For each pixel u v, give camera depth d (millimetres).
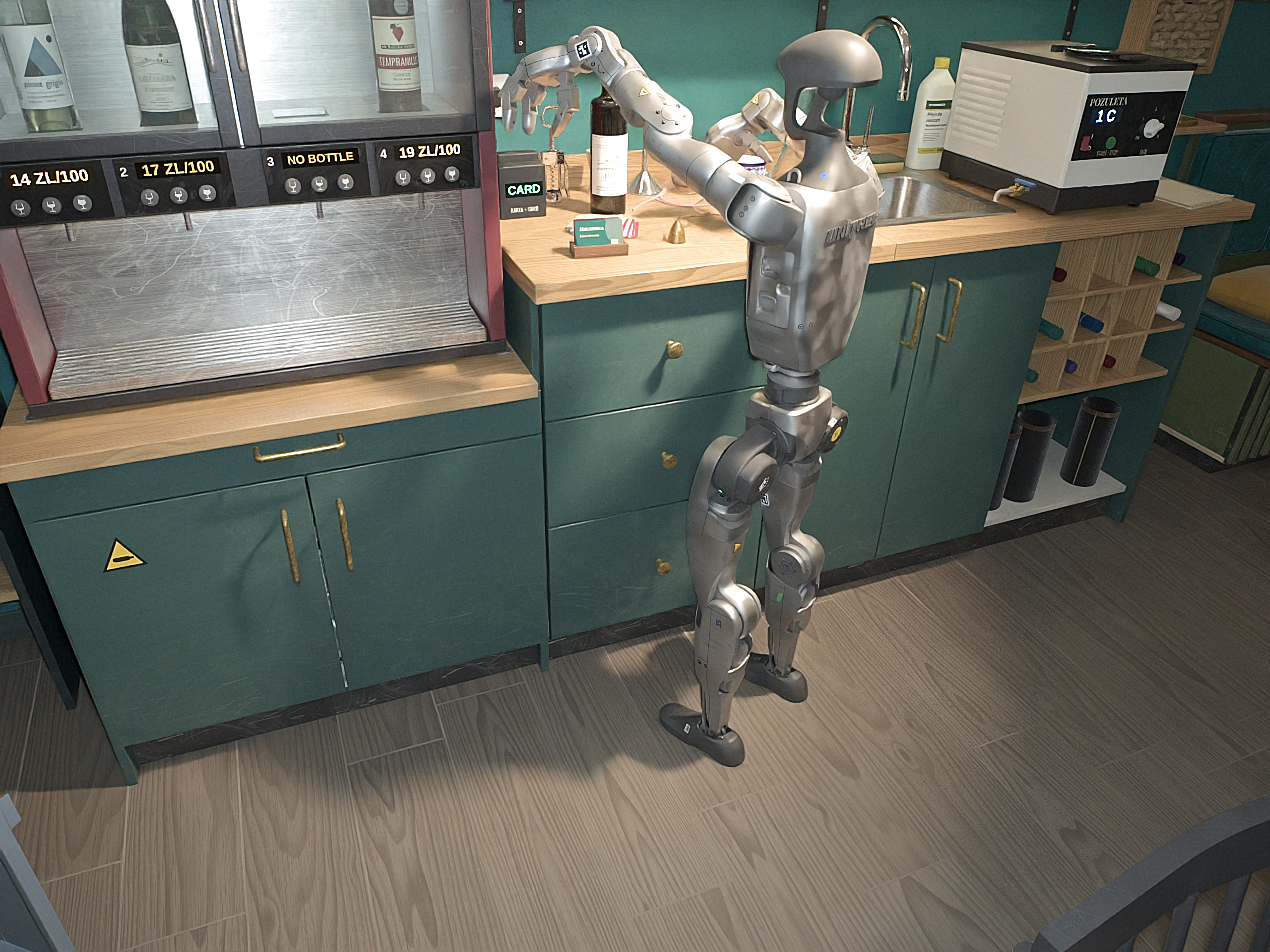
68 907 1532
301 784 1765
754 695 1997
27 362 1389
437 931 1517
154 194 1339
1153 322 2294
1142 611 2269
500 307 1643
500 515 1761
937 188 2138
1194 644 2168
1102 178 1936
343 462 1579
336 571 1684
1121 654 2133
